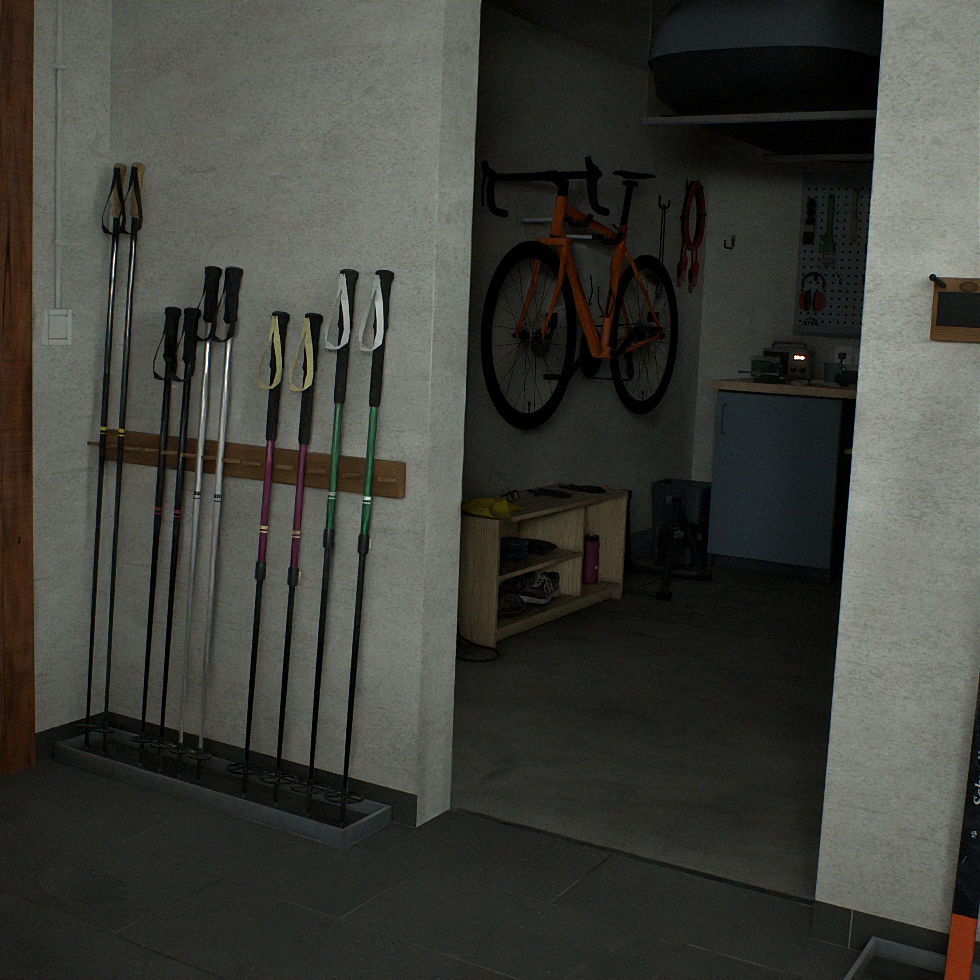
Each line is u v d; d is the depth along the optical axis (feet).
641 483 20.852
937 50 7.392
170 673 10.991
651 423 20.947
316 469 9.726
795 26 12.225
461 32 9.246
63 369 10.632
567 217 16.338
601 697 13.388
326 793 9.661
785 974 7.809
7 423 10.159
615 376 17.523
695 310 22.046
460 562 15.235
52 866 8.858
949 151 7.413
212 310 10.134
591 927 8.329
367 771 10.005
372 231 9.512
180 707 10.969
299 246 9.867
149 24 10.443
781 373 19.995
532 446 17.620
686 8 12.918
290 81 9.768
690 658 15.063
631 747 11.870
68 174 10.460
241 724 10.630
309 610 10.148
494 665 14.431
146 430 10.868
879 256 7.674
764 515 19.992
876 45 12.544
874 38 12.527
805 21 12.206
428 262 9.290
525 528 17.407
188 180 10.378
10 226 9.984
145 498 10.948
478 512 15.124
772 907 8.710
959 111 7.364
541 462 17.887
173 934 7.988
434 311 9.324
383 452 9.645
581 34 17.025
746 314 21.884
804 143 16.017
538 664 14.546
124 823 9.651
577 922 8.391
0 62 9.737
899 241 7.607
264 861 9.111
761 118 13.753
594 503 18.100
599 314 18.944
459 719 12.480
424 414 9.428
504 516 15.131
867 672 7.944
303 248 9.850
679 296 21.397
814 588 19.315
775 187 21.422
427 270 9.301
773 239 21.523
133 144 10.650
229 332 10.012
